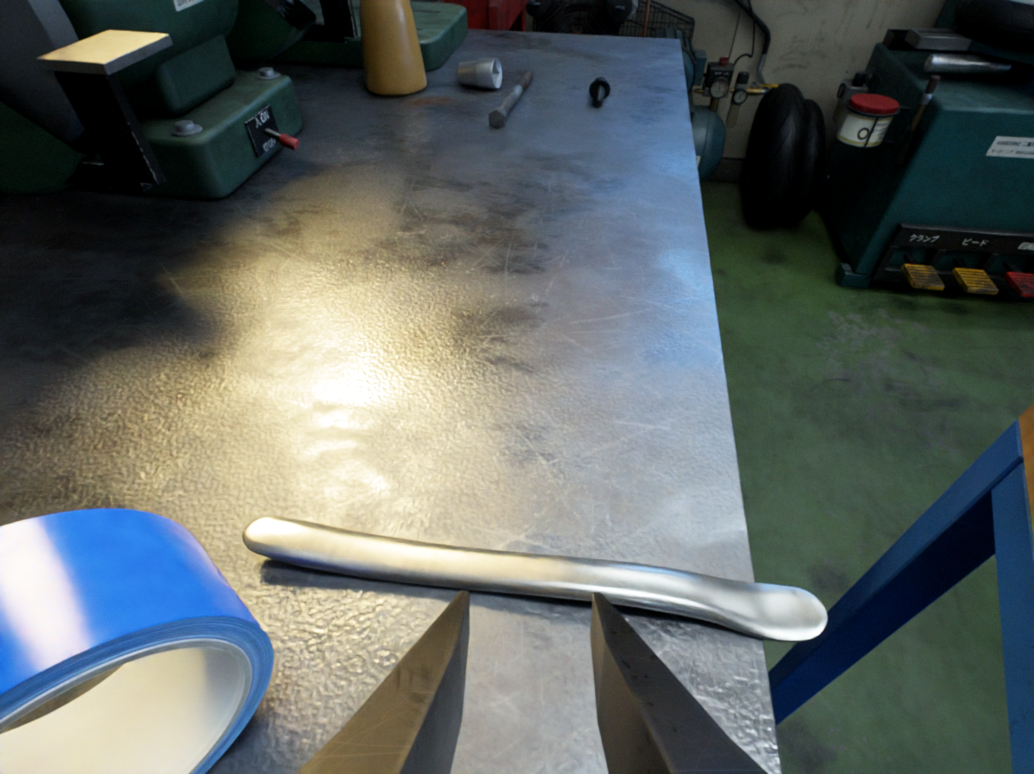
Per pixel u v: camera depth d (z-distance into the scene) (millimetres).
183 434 288
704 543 247
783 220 2165
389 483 268
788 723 959
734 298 1810
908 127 1534
